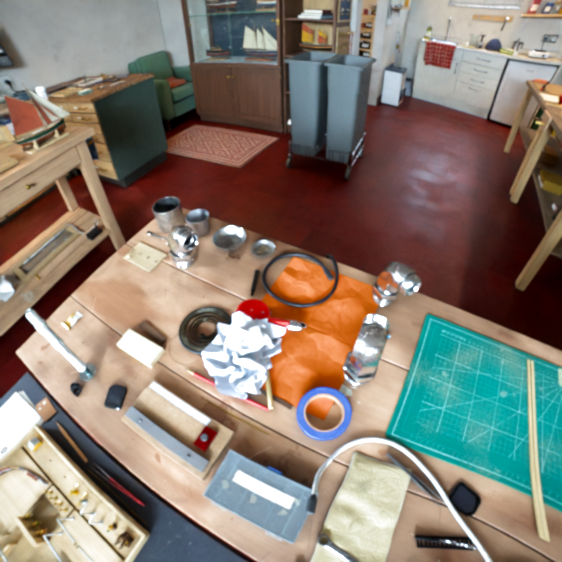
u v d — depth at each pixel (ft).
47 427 1.498
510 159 9.326
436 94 12.564
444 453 1.376
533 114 10.868
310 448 1.457
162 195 7.503
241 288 2.146
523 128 8.756
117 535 1.145
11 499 1.220
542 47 10.318
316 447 1.454
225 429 1.475
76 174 8.601
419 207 7.056
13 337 4.689
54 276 4.832
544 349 1.741
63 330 1.896
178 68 10.417
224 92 9.529
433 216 6.836
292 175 7.946
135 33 9.053
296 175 7.945
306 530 1.178
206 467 1.340
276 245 2.424
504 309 5.056
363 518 1.197
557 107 5.765
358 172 8.070
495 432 1.416
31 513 1.175
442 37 11.830
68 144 4.015
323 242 6.233
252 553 1.108
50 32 6.961
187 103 10.351
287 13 7.007
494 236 6.414
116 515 1.201
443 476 1.303
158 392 1.596
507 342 1.801
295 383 1.691
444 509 1.196
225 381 1.690
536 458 1.290
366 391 1.650
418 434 1.460
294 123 7.355
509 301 5.173
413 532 1.141
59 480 1.284
